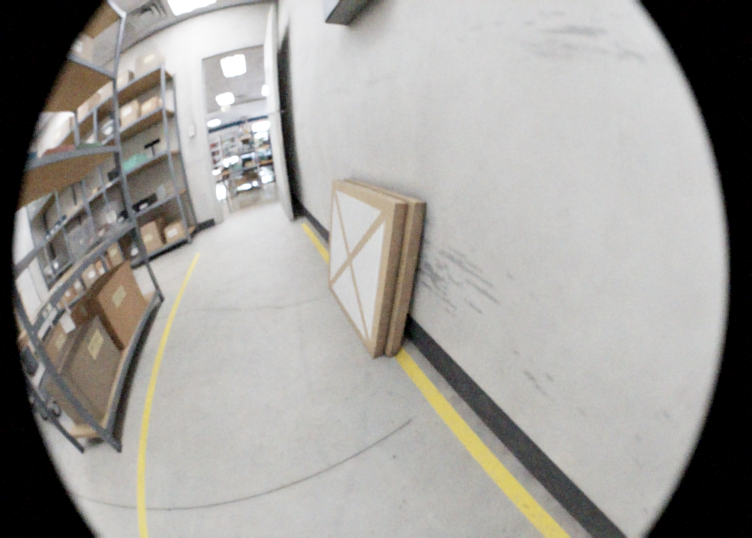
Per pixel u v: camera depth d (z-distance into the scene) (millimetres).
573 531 149
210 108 5647
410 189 601
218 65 2943
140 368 613
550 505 253
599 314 214
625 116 98
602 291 206
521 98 244
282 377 701
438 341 668
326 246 1549
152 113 1102
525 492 317
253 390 647
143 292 1169
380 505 377
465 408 574
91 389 249
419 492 395
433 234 568
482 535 265
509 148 305
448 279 560
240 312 991
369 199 646
